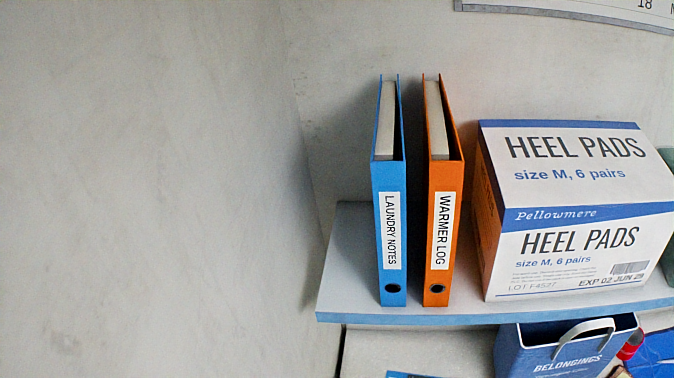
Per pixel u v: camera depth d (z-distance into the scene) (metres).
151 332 0.332
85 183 0.258
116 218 0.294
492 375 1.092
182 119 0.396
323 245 1.059
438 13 0.660
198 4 0.409
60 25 0.216
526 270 0.644
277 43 0.687
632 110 0.699
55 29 0.212
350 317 0.736
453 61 0.715
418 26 0.682
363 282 0.781
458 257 0.797
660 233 0.563
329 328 1.128
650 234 0.567
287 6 0.688
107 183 0.284
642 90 0.665
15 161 0.190
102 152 0.277
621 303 0.641
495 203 0.628
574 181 0.583
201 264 0.436
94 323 0.258
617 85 0.674
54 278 0.222
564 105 0.728
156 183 0.353
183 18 0.382
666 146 0.730
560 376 0.954
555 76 0.694
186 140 0.406
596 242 0.589
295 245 0.807
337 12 0.685
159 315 0.347
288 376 0.736
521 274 0.652
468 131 0.804
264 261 0.634
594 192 0.558
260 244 0.619
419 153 0.855
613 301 0.648
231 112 0.514
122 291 0.296
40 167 0.212
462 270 0.771
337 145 0.870
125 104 0.303
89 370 0.243
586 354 0.875
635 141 0.642
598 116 0.727
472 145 0.824
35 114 0.205
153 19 0.329
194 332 0.410
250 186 0.582
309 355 0.900
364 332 1.276
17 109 0.189
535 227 0.581
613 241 0.584
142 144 0.330
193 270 0.417
